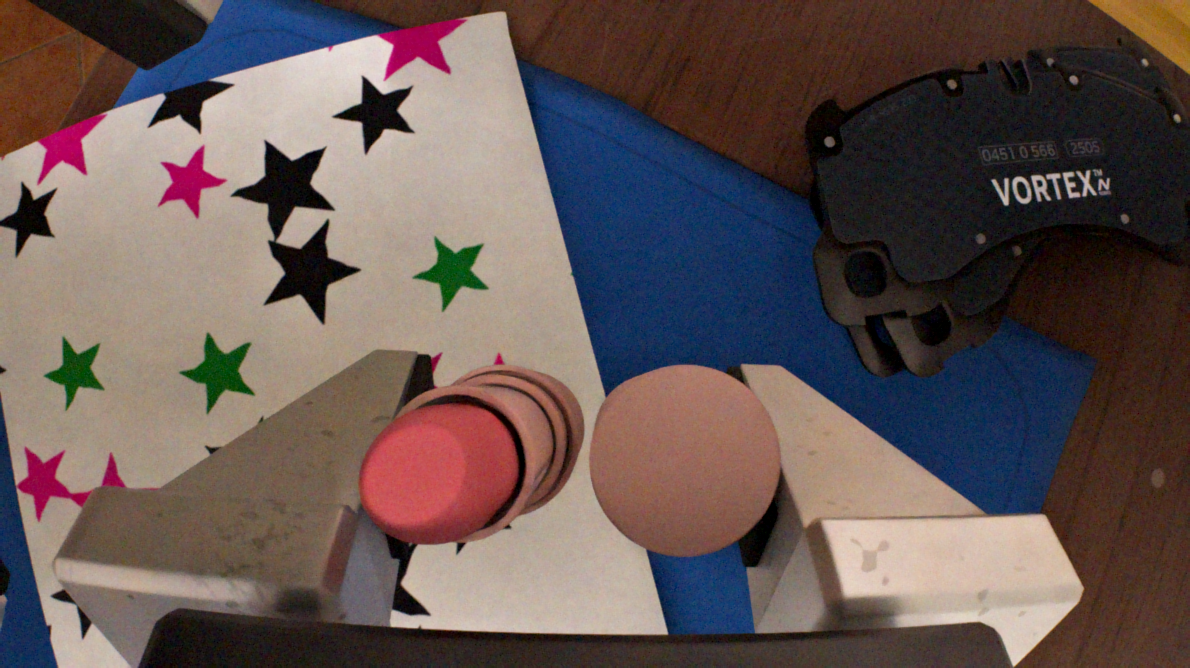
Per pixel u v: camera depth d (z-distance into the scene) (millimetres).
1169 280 279
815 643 51
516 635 51
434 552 233
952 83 244
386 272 242
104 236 232
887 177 236
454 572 233
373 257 242
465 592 232
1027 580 64
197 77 244
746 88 266
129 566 57
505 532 236
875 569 65
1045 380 264
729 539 78
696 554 78
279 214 240
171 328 231
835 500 77
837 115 237
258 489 71
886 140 238
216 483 71
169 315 232
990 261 248
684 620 240
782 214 260
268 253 239
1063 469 262
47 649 214
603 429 79
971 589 63
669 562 242
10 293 226
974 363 261
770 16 272
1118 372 270
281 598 58
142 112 238
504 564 235
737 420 79
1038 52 263
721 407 79
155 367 230
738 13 270
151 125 238
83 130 236
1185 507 267
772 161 264
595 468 78
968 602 63
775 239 259
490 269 246
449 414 55
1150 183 250
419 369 96
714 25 268
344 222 242
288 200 241
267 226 239
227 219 238
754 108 266
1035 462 260
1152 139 253
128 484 224
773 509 82
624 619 236
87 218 233
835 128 236
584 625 235
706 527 78
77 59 985
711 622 241
